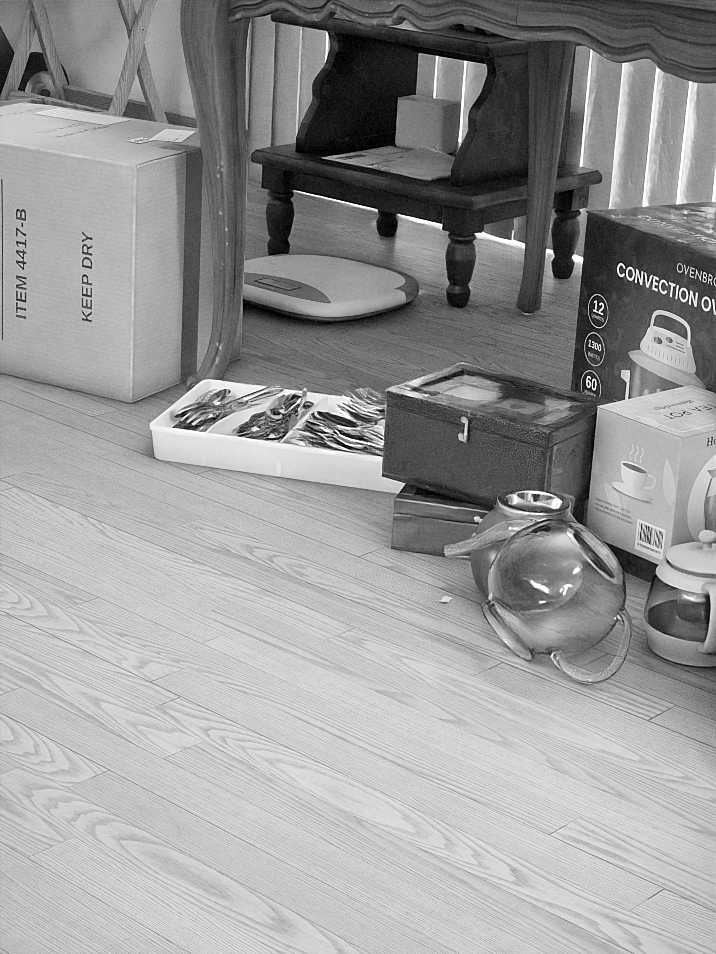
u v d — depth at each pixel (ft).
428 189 12.604
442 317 12.526
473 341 12.056
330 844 6.467
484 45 12.202
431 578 8.583
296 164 13.225
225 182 10.241
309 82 15.456
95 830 6.470
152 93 16.306
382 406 10.066
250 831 6.517
